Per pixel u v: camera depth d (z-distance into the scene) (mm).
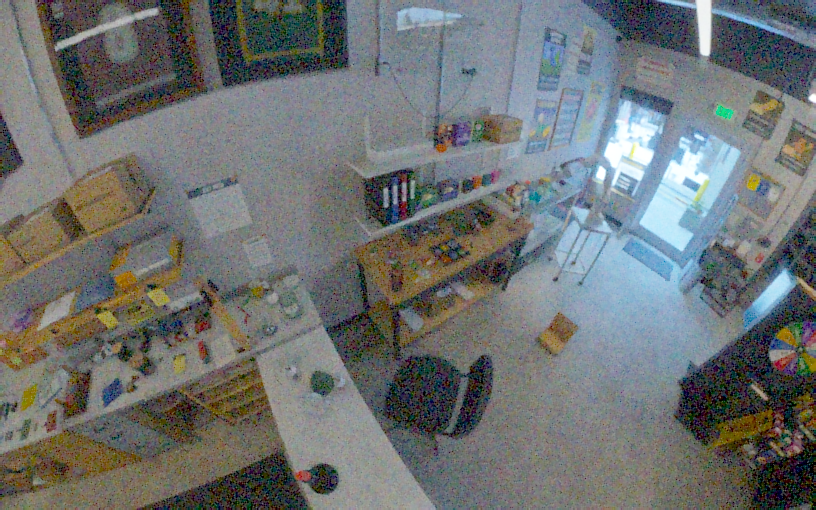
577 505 1145
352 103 1309
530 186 2680
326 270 1892
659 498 996
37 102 394
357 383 1981
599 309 2506
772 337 875
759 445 801
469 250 1910
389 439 1640
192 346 1213
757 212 1762
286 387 1108
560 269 2724
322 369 1197
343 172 1531
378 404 1850
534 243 2762
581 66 2239
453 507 1260
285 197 1402
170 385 1012
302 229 1586
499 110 1957
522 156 2519
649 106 2674
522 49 1694
